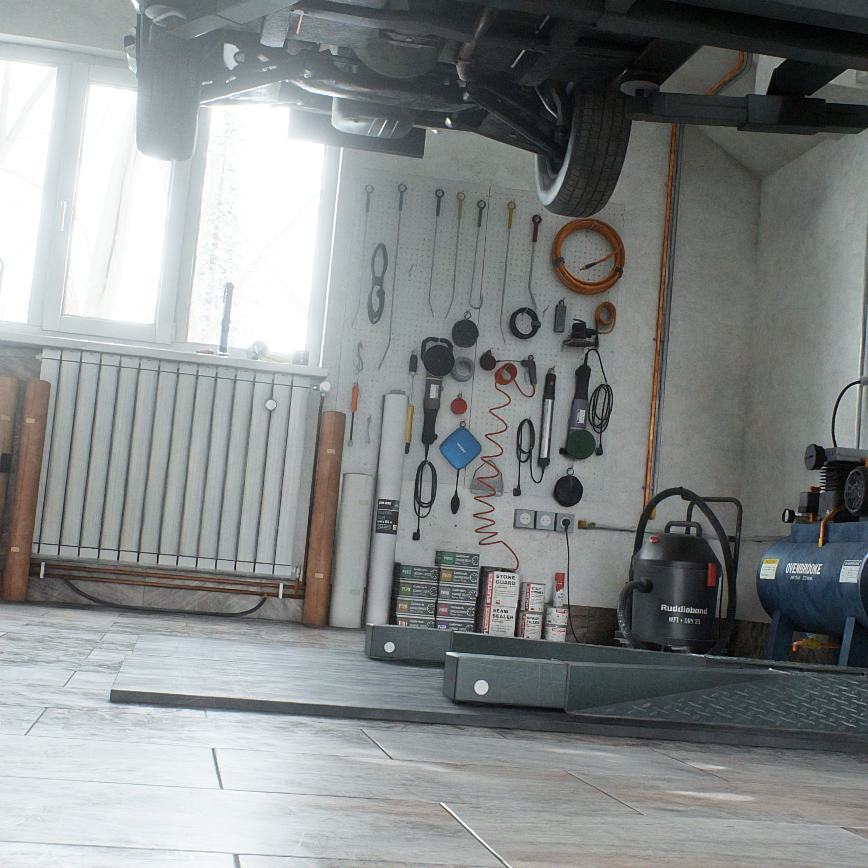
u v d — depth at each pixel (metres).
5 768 1.602
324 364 6.344
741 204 6.785
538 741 2.360
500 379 6.382
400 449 6.218
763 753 2.489
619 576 6.519
